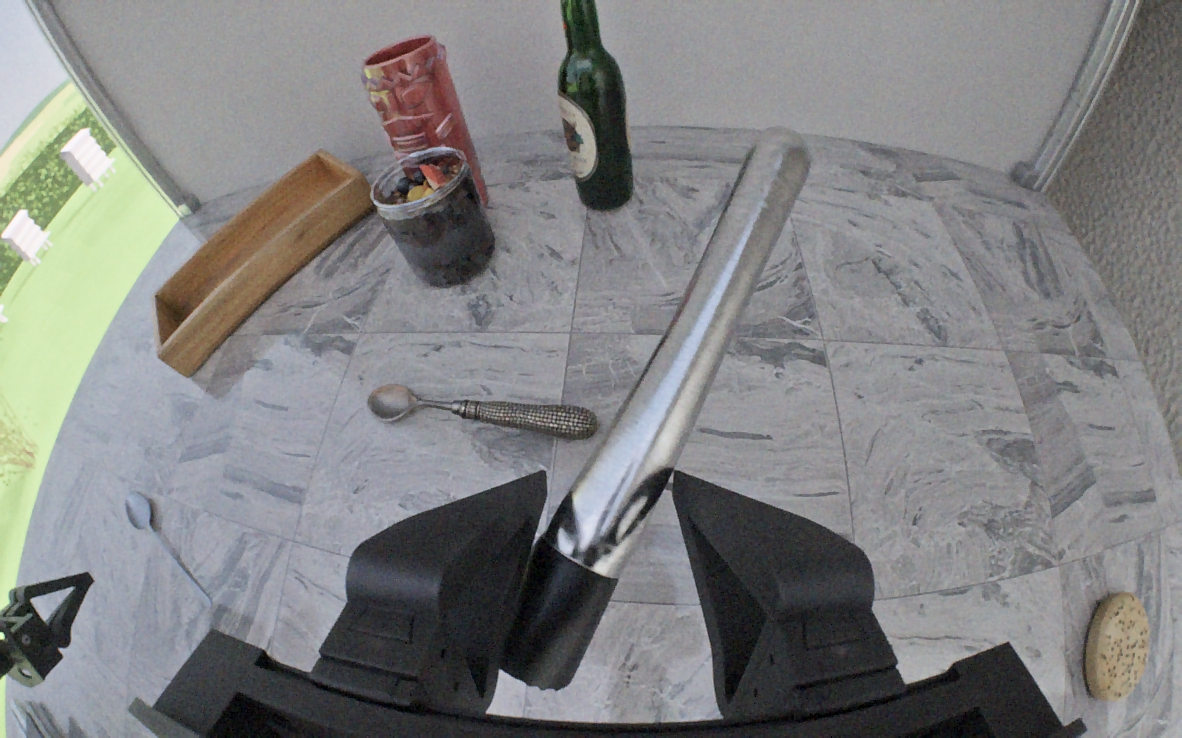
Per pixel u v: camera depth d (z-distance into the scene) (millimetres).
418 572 67
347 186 409
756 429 273
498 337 337
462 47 397
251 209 440
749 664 70
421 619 65
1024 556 191
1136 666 98
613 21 363
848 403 272
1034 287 297
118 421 357
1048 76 254
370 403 312
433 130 322
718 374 297
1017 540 198
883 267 329
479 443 293
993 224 345
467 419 304
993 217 350
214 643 53
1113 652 115
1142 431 197
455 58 409
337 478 291
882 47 321
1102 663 116
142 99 387
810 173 403
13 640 78
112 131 400
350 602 66
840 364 288
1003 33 244
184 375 360
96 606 238
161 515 287
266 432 320
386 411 312
